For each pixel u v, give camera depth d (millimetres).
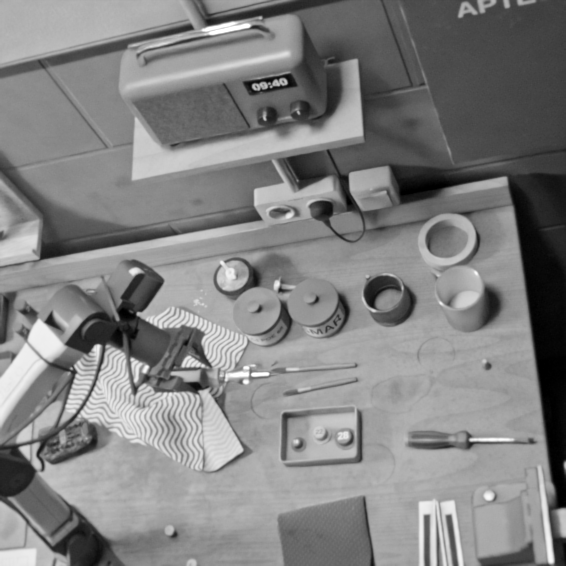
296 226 2011
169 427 1939
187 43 1467
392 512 1771
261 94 1502
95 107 1739
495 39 1381
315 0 1537
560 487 2594
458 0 1319
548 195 1988
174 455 1918
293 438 1880
